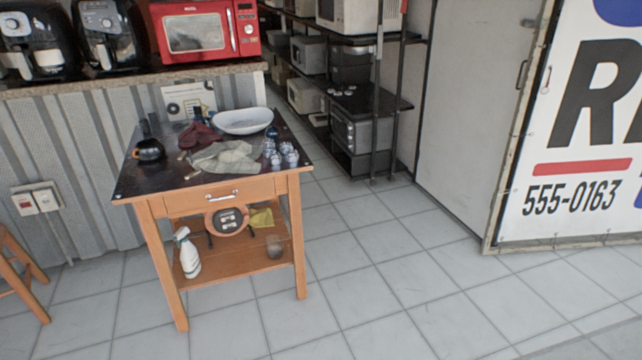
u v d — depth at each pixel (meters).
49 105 1.672
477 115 1.933
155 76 1.694
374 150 2.519
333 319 1.675
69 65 1.631
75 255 2.055
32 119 1.645
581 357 1.482
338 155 2.929
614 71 1.530
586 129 1.660
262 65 1.834
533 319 1.644
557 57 1.475
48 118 1.686
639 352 1.493
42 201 1.778
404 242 2.120
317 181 2.744
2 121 1.640
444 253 2.031
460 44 1.949
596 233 1.992
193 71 1.740
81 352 1.567
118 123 1.773
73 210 1.897
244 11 1.778
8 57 1.527
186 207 1.355
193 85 1.806
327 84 2.985
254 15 1.800
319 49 3.146
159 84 1.753
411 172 2.760
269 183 1.415
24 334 1.654
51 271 1.998
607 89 1.568
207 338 1.609
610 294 1.753
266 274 1.932
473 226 2.142
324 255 2.045
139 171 1.375
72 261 2.012
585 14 1.399
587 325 1.609
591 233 1.989
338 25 2.279
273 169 1.358
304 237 2.185
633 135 1.695
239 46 1.847
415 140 2.624
